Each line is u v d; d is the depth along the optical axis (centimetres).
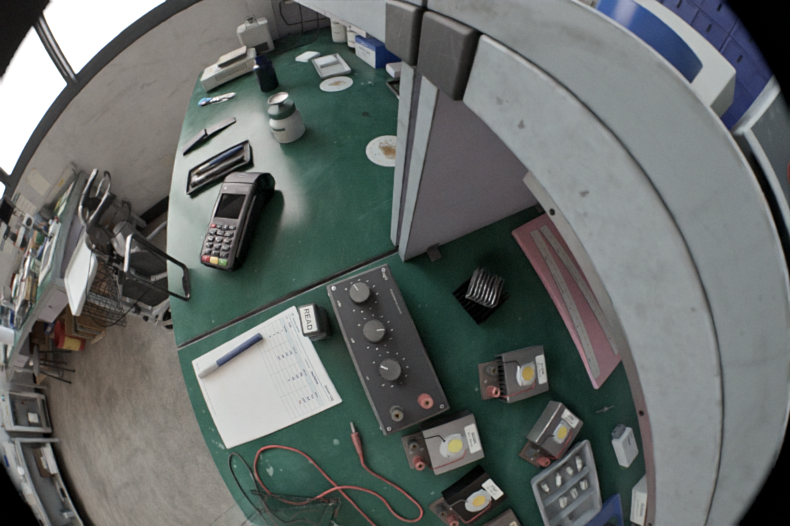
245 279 34.6
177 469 75.7
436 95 11.5
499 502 21.6
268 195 38.3
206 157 44.2
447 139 15.6
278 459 25.8
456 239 37.7
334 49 63.3
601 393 28.9
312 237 37.2
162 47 47.4
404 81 13.4
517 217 39.6
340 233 37.6
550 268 35.0
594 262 7.0
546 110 6.2
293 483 24.6
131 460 68.9
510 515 21.5
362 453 26.4
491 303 30.0
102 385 84.0
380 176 41.5
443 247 37.2
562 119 5.8
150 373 94.5
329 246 36.8
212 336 31.4
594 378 28.7
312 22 71.3
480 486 22.8
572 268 35.2
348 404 29.3
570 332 32.3
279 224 38.0
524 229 37.5
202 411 27.1
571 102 5.1
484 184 24.5
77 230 58.0
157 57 49.9
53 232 38.9
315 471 25.6
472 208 29.2
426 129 14.3
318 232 37.5
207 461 81.5
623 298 6.1
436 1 6.7
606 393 28.8
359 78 54.3
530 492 23.8
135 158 85.2
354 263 35.9
